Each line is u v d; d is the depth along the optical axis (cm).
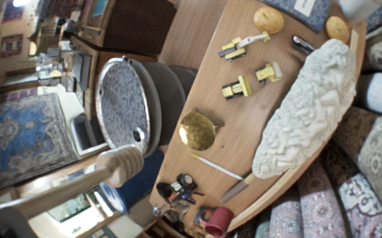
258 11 24.8
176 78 83.2
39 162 110.6
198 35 127.4
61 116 214.5
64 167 140.5
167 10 122.3
